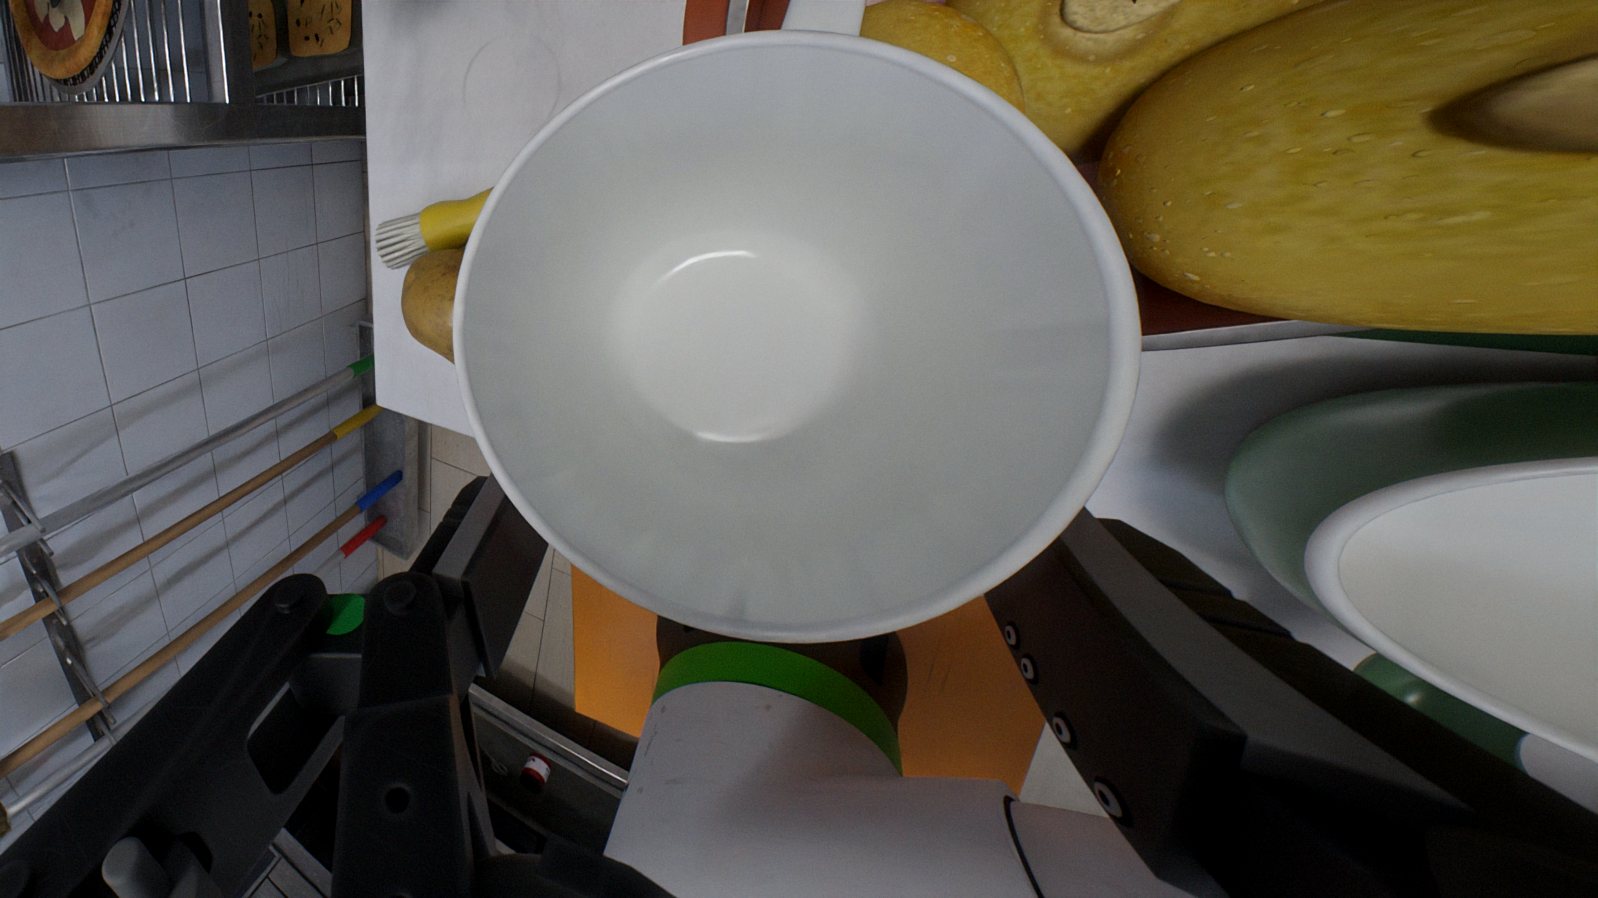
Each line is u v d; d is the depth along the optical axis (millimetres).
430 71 288
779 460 120
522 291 111
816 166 93
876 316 108
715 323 135
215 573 1213
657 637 343
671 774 216
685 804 197
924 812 140
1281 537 101
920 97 57
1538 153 60
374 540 1557
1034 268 53
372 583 1837
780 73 71
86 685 881
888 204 85
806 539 83
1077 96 101
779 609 60
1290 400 119
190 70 966
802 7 76
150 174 937
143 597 1054
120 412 959
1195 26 86
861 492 89
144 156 921
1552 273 61
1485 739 105
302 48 714
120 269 919
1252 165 72
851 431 109
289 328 1295
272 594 82
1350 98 67
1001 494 51
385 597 73
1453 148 62
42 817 52
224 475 1193
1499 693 96
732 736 216
